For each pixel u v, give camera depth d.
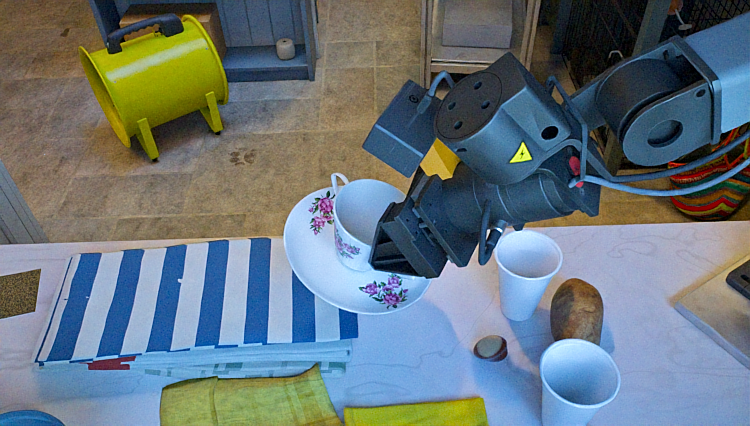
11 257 0.815
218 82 2.329
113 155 2.413
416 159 0.488
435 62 2.544
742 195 2.010
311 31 2.661
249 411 0.645
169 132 2.503
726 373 0.667
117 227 2.142
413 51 2.870
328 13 3.146
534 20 2.346
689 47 0.431
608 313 0.725
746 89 0.410
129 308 0.700
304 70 2.703
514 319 0.716
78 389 0.678
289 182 2.274
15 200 1.695
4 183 1.648
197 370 0.680
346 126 2.495
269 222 2.136
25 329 0.735
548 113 0.415
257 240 0.763
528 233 0.689
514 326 0.717
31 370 0.696
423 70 2.560
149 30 2.549
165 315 0.690
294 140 2.443
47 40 3.044
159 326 0.681
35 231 1.787
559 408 0.569
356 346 0.705
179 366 0.675
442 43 2.602
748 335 0.682
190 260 0.745
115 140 2.478
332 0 3.240
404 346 0.703
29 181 2.322
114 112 2.421
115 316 0.690
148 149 2.309
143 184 2.291
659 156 0.447
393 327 0.721
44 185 2.304
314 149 2.401
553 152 0.438
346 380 0.675
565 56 2.801
